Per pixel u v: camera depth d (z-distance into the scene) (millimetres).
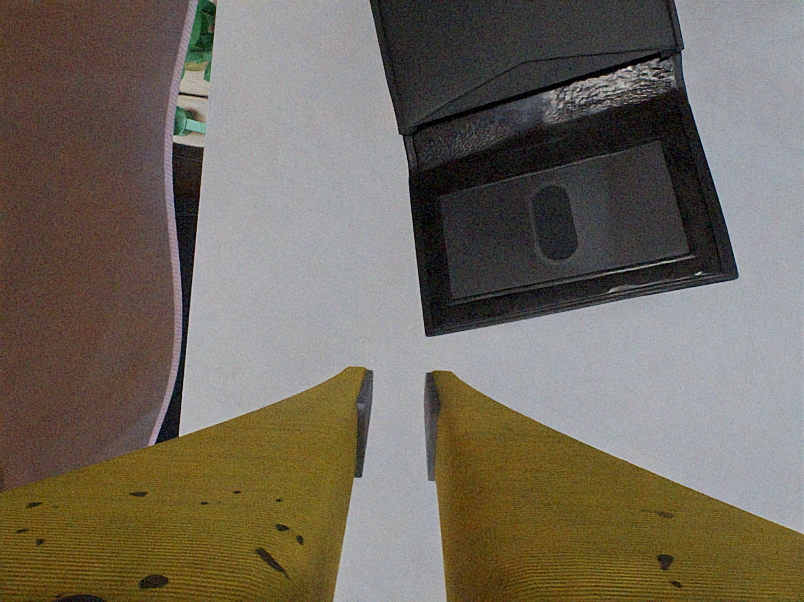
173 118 216
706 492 178
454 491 55
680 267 152
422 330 198
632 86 168
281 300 213
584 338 183
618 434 184
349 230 201
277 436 62
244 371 222
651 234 157
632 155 165
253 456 56
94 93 179
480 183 179
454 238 178
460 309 171
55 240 172
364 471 212
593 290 158
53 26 160
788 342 166
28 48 155
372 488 212
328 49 195
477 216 177
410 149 189
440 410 79
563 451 61
